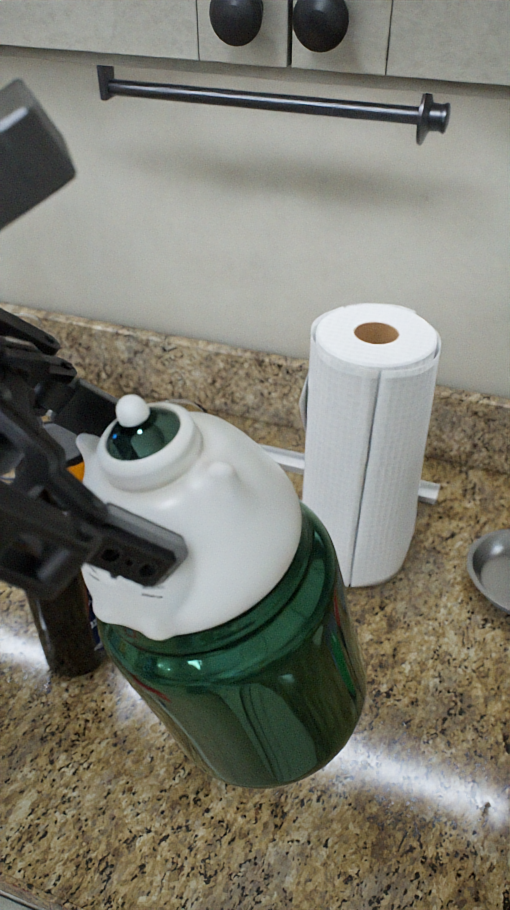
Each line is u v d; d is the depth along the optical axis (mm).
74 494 248
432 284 862
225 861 601
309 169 832
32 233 1015
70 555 231
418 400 675
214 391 1044
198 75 813
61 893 583
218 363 1012
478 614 789
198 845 610
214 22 434
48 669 740
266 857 603
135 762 665
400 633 771
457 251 829
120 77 844
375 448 696
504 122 737
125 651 332
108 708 706
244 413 1048
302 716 351
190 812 631
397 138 781
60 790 646
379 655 750
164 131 864
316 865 598
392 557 803
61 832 619
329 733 374
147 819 627
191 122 847
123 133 883
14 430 246
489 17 409
